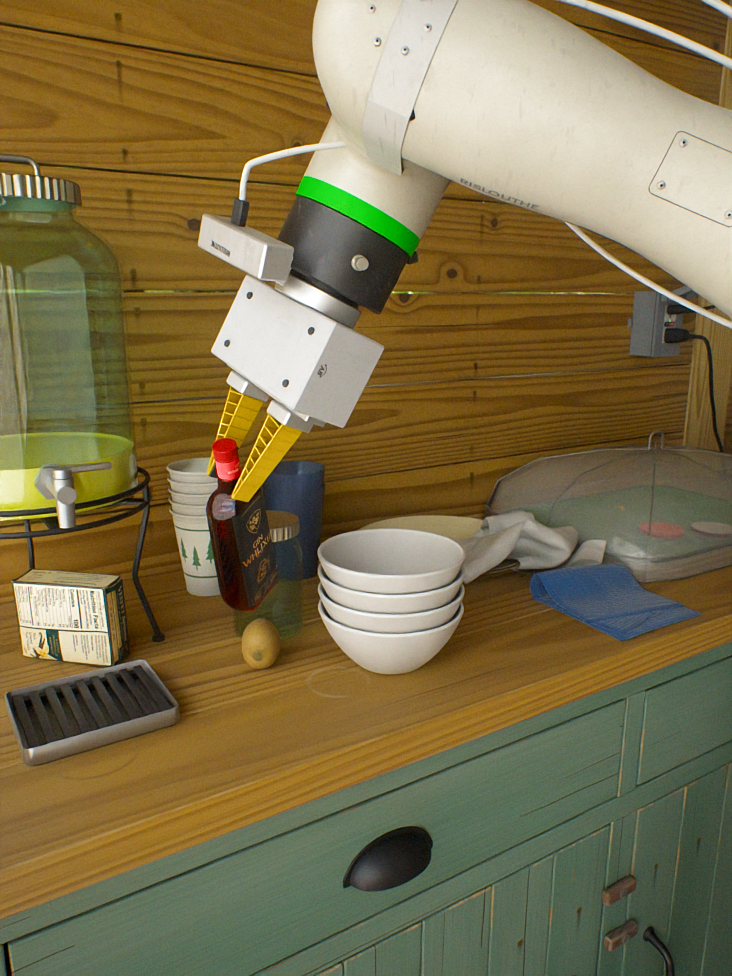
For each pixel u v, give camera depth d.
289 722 0.686
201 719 0.691
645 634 0.866
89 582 0.775
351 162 0.555
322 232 0.566
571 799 0.878
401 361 1.197
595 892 0.944
